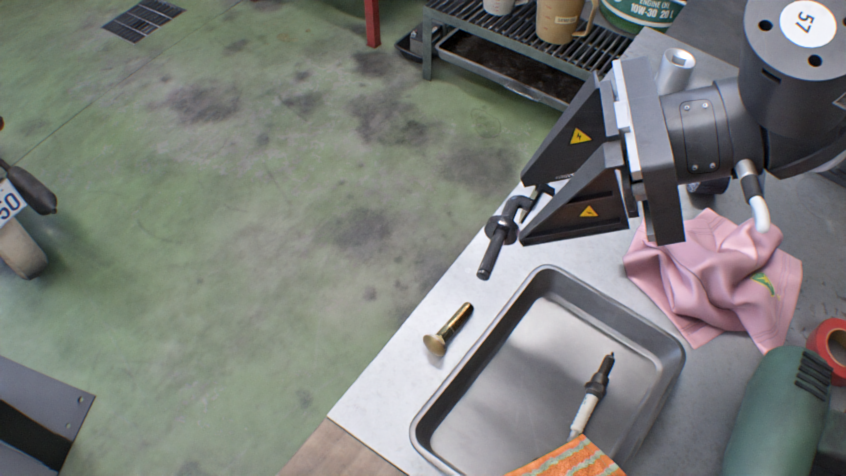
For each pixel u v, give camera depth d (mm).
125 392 1327
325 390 1340
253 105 1927
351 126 1855
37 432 1107
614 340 478
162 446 1251
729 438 424
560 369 464
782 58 217
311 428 1285
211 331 1430
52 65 2142
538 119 1871
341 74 2015
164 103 1952
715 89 300
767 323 461
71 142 1854
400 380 462
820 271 516
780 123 253
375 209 1654
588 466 391
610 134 303
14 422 1031
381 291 1497
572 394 451
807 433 356
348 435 435
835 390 441
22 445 1060
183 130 1865
